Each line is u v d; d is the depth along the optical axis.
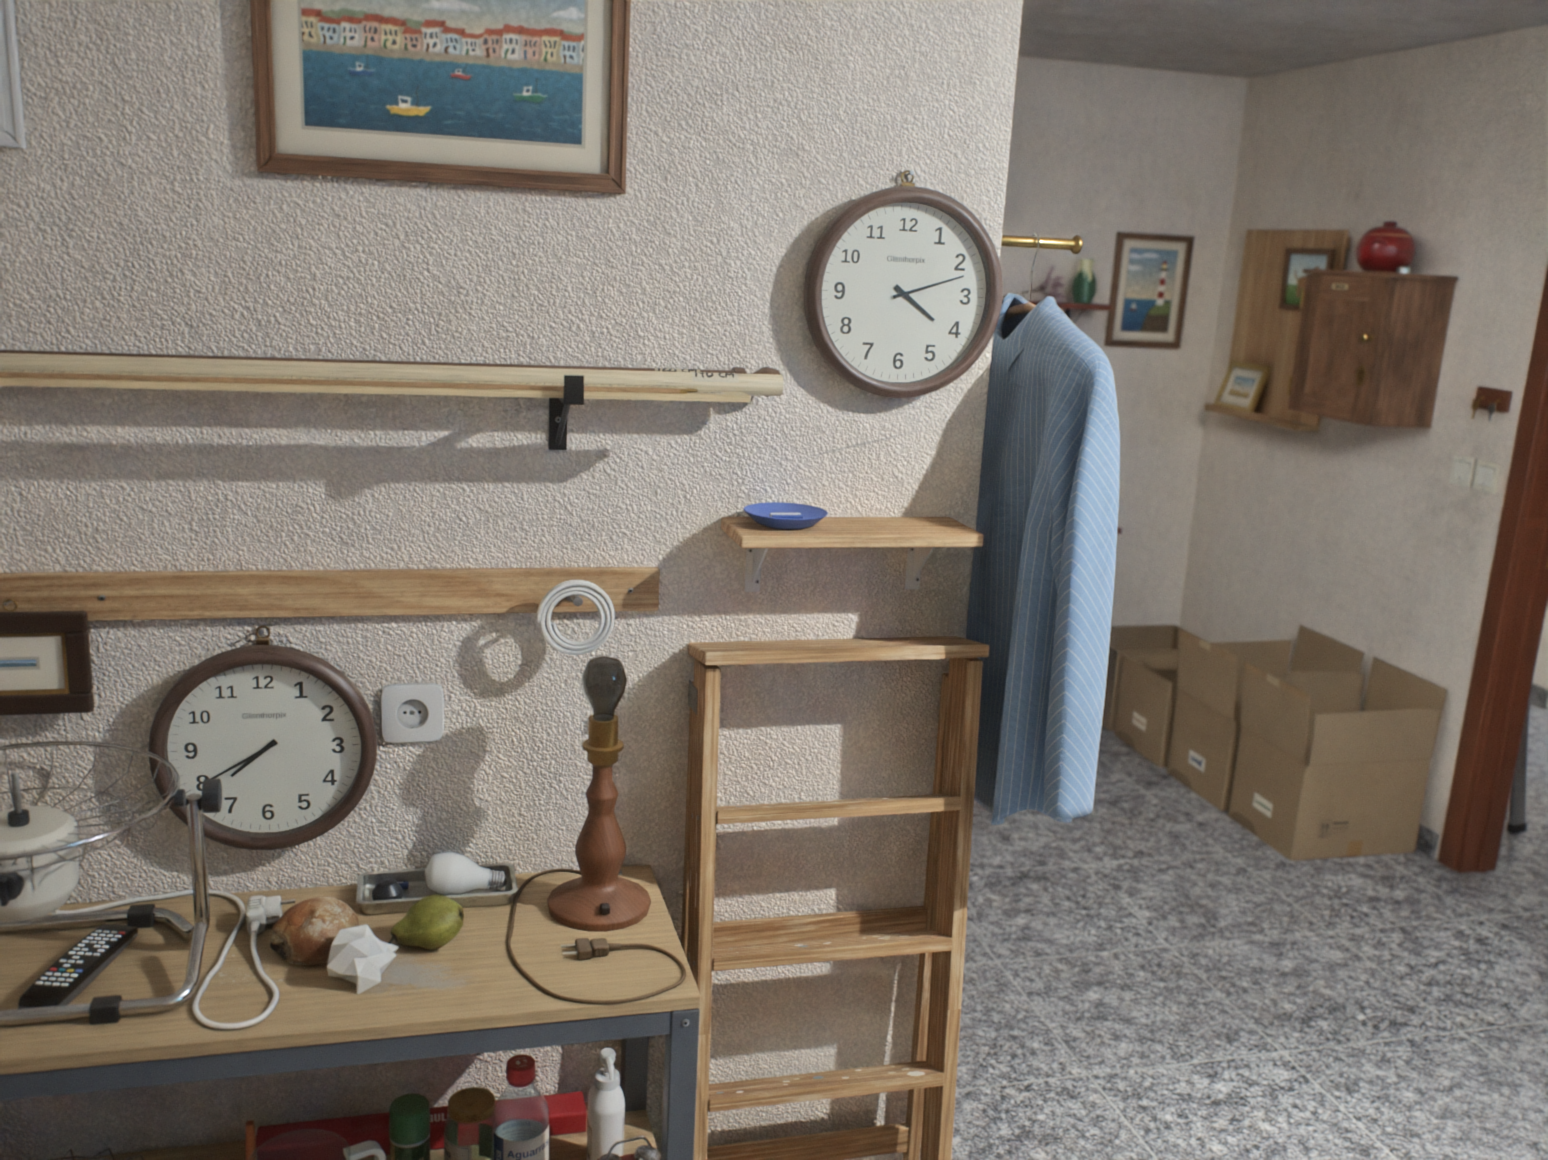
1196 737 4.359
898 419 1.906
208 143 1.603
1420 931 3.519
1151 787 4.397
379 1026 1.532
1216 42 4.087
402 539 1.774
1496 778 3.813
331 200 1.652
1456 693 3.883
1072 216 4.761
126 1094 1.864
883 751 2.030
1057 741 1.826
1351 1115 2.730
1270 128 4.682
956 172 1.840
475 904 1.805
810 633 1.953
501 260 1.719
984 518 2.037
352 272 1.678
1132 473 5.070
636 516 1.845
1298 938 3.447
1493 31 3.675
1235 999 3.143
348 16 1.597
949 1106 2.036
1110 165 4.751
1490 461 3.750
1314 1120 2.708
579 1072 2.033
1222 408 4.789
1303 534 4.537
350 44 1.605
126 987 1.580
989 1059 2.856
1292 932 3.477
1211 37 4.004
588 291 1.756
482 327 1.733
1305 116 4.500
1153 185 4.809
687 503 1.859
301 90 1.605
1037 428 1.892
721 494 1.868
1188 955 3.333
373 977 1.590
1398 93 4.078
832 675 1.978
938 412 1.919
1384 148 4.139
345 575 1.751
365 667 1.803
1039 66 4.600
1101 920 3.487
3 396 1.614
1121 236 4.804
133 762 1.757
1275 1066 2.885
